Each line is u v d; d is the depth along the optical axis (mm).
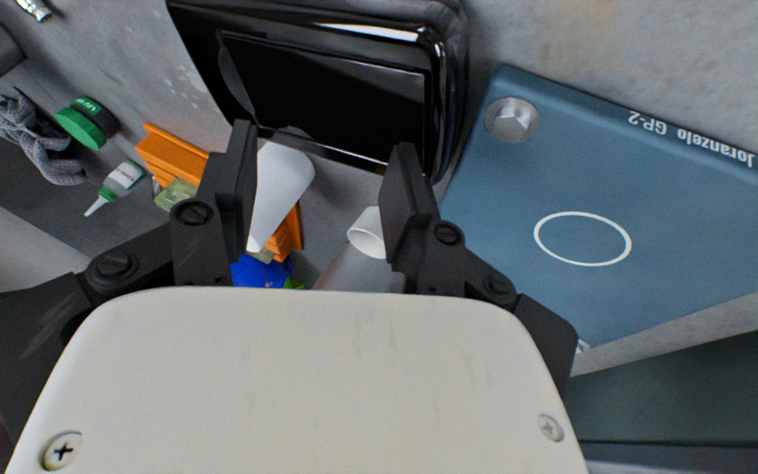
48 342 76
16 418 67
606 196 164
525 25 138
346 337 74
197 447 56
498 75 147
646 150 140
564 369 100
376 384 68
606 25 126
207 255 90
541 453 67
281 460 56
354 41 141
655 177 147
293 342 71
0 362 72
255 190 142
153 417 58
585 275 214
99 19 260
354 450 59
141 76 295
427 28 127
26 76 409
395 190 134
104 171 573
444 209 227
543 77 150
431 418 66
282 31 153
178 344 67
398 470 59
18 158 695
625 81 137
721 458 243
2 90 488
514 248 225
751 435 235
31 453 53
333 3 140
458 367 75
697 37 118
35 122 479
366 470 58
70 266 636
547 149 159
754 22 109
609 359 309
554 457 68
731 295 176
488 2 138
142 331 67
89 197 665
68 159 498
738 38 113
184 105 300
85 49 302
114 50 283
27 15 302
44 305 81
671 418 300
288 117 198
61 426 55
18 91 452
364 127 176
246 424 59
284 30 152
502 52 150
